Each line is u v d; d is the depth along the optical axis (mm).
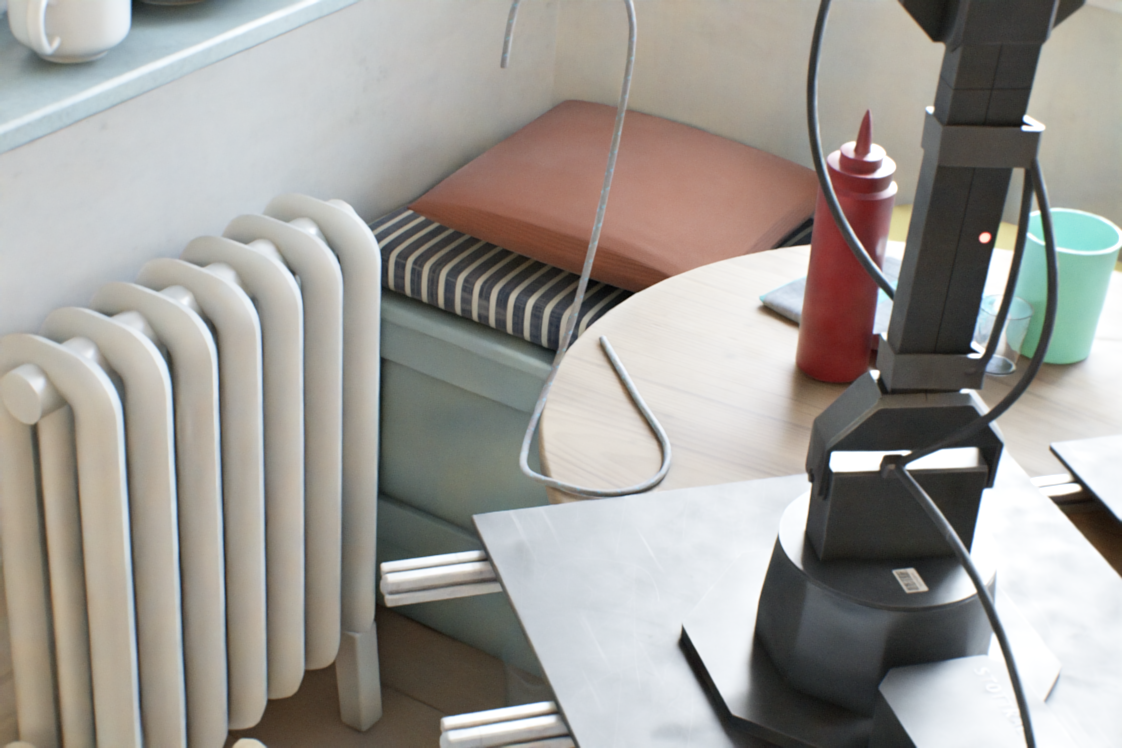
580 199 2118
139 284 1877
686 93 2464
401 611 2435
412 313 2195
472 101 2417
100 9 1496
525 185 2138
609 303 2109
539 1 2474
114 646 1821
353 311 1995
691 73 2449
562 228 2098
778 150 2426
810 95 1107
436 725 2270
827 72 2347
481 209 2130
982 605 1022
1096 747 1136
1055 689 1178
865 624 1109
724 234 2103
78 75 1507
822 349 1506
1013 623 1216
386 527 2384
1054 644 1215
